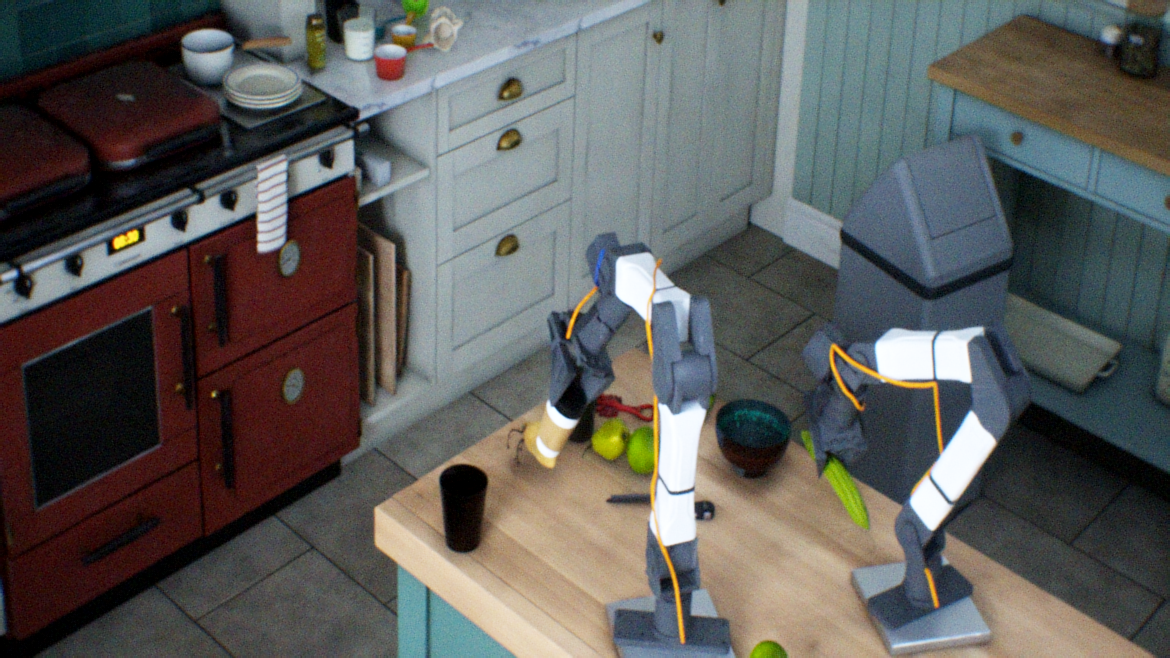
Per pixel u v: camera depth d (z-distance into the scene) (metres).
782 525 3.116
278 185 4.240
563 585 2.942
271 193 4.228
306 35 4.624
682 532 2.743
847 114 5.927
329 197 4.484
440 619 3.092
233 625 4.385
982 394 2.690
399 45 4.799
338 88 4.585
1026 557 4.801
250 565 4.584
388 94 4.571
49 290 3.905
